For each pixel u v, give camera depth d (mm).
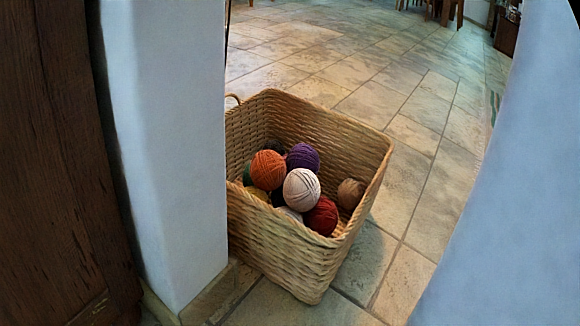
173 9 310
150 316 616
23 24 229
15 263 313
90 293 444
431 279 295
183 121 394
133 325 559
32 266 339
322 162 920
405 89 1544
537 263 174
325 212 723
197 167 450
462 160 1095
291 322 626
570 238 142
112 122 388
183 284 529
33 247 333
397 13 3541
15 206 295
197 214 491
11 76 240
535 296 179
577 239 136
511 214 190
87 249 414
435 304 283
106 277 456
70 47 284
